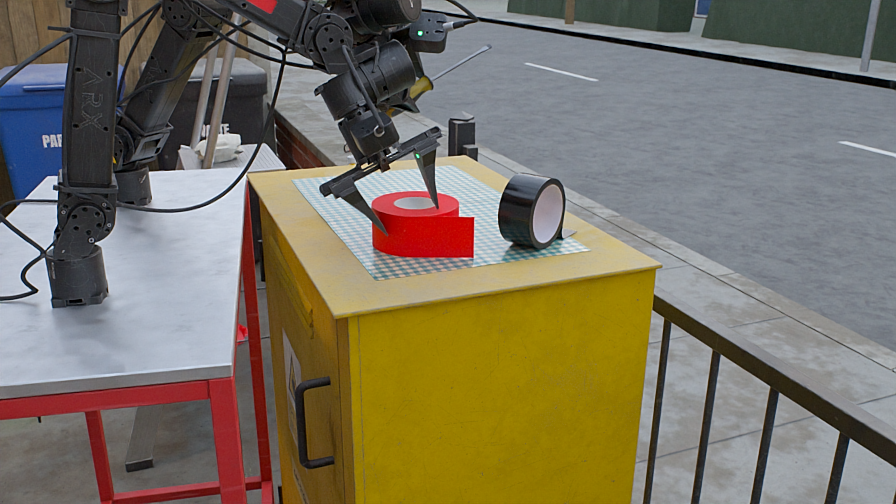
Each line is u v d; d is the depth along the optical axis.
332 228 1.111
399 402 0.923
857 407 0.856
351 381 0.889
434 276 0.947
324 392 1.042
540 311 0.958
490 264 0.984
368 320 0.872
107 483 1.645
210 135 1.924
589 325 0.995
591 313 0.990
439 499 0.994
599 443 1.069
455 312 0.912
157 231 1.146
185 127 3.153
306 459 1.017
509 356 0.963
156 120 1.201
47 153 3.002
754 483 1.008
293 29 0.901
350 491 0.960
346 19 0.978
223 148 2.063
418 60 1.133
